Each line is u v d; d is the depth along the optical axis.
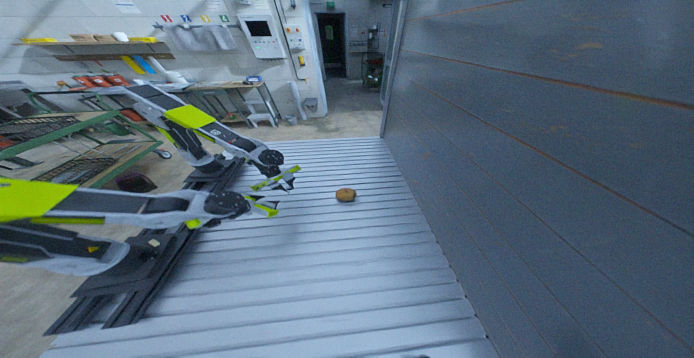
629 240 0.162
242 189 0.711
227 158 0.891
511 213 0.277
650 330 0.156
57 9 1.786
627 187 0.160
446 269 0.465
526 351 0.279
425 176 0.558
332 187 0.717
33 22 1.845
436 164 0.484
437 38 0.413
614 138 0.164
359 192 0.693
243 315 0.391
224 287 0.435
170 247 0.477
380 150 0.943
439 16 0.396
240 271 0.464
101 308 0.403
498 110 0.279
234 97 2.816
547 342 0.246
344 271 0.463
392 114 0.819
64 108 2.620
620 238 0.168
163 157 2.165
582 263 0.198
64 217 0.221
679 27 0.128
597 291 0.188
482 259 0.352
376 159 0.875
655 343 0.155
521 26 0.231
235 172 0.786
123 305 0.379
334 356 0.348
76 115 1.615
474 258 0.375
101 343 0.358
